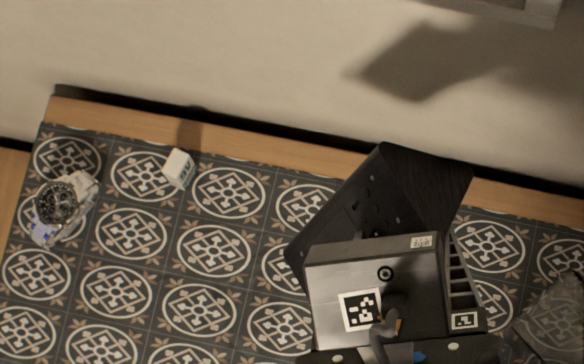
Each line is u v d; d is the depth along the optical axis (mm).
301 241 826
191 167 1128
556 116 986
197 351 1125
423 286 587
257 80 1056
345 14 867
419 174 761
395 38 894
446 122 1064
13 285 1135
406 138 1136
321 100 1076
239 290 1134
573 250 1139
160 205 1147
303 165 1153
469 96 985
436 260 582
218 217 1145
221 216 1145
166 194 1149
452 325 668
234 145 1157
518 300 1132
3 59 1136
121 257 1139
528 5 742
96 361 1123
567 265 1137
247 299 1132
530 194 1149
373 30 887
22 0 961
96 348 1125
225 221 1144
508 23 822
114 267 1137
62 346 1126
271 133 1213
